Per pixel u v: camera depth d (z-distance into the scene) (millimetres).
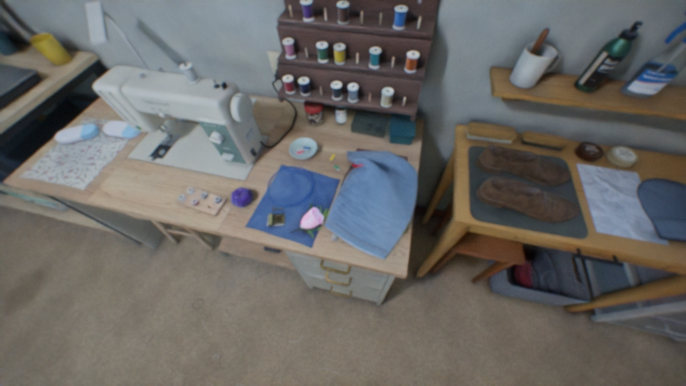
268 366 1210
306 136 978
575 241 719
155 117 860
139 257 1514
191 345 1264
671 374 1154
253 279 1428
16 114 935
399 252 725
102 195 856
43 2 985
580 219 749
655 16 611
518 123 933
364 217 762
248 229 776
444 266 1439
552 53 678
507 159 845
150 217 819
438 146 1118
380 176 778
